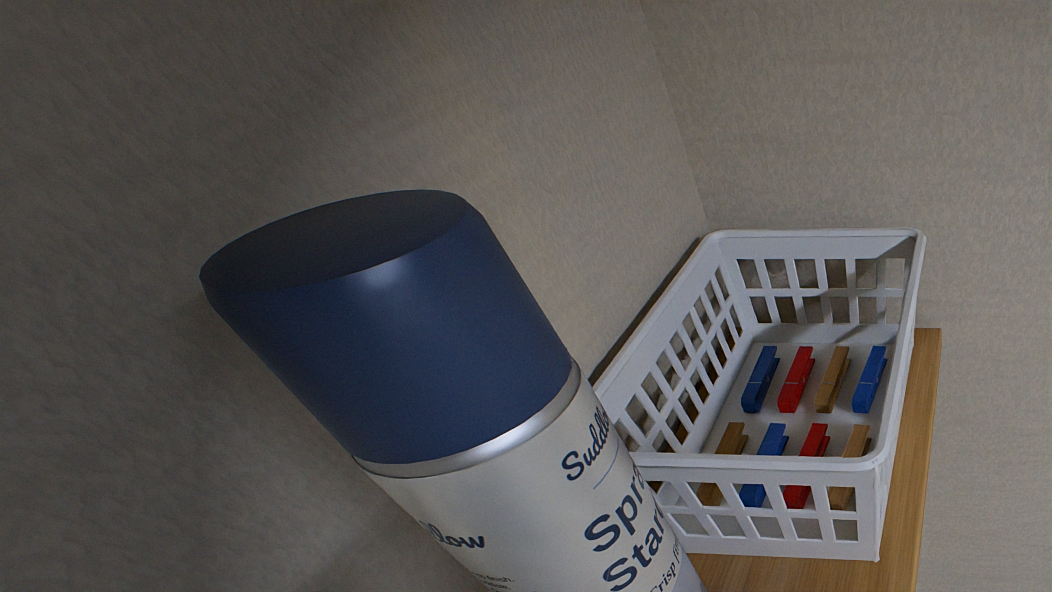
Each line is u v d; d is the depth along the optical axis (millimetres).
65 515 151
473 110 270
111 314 158
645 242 414
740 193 487
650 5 398
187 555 175
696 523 391
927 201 479
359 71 220
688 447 423
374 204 152
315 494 210
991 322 556
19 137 141
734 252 484
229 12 180
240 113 184
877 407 465
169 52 167
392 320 134
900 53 407
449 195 156
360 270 128
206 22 175
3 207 139
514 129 295
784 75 422
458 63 262
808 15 396
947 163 457
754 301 560
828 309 509
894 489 410
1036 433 653
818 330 523
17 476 142
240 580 189
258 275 127
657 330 394
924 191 474
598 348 367
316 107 206
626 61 385
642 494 222
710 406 456
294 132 199
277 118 194
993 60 406
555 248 326
